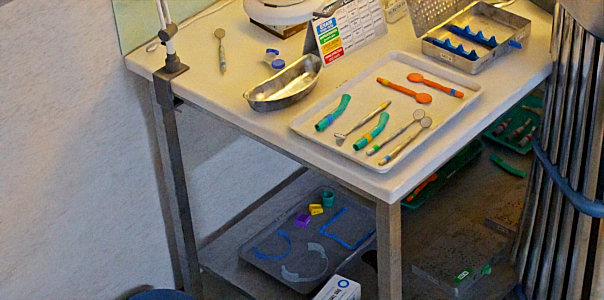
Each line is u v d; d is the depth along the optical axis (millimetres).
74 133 2453
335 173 2131
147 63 2435
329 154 2142
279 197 3016
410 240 2849
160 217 2779
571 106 2292
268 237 2888
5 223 2401
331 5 2352
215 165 2864
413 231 2874
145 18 2474
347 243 2850
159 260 2840
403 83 2304
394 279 2238
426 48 2376
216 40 2490
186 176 2794
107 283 2724
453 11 2436
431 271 2704
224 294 3094
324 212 2950
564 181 2390
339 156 2135
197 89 2344
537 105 3256
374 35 2441
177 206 2692
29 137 2360
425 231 2871
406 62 2359
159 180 2724
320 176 3074
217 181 2895
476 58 2342
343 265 2794
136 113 2575
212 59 2430
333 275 2768
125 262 2745
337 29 2374
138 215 2715
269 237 2888
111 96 2495
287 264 2805
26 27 2244
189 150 2765
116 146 2567
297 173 3151
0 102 2267
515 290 2725
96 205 2592
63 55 2345
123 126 2560
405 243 2841
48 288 2576
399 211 2148
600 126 2227
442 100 2248
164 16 2320
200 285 2876
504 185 2992
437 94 2265
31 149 2377
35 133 2369
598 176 2305
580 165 2323
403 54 2358
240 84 2348
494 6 2463
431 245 2775
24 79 2291
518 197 2894
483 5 2485
